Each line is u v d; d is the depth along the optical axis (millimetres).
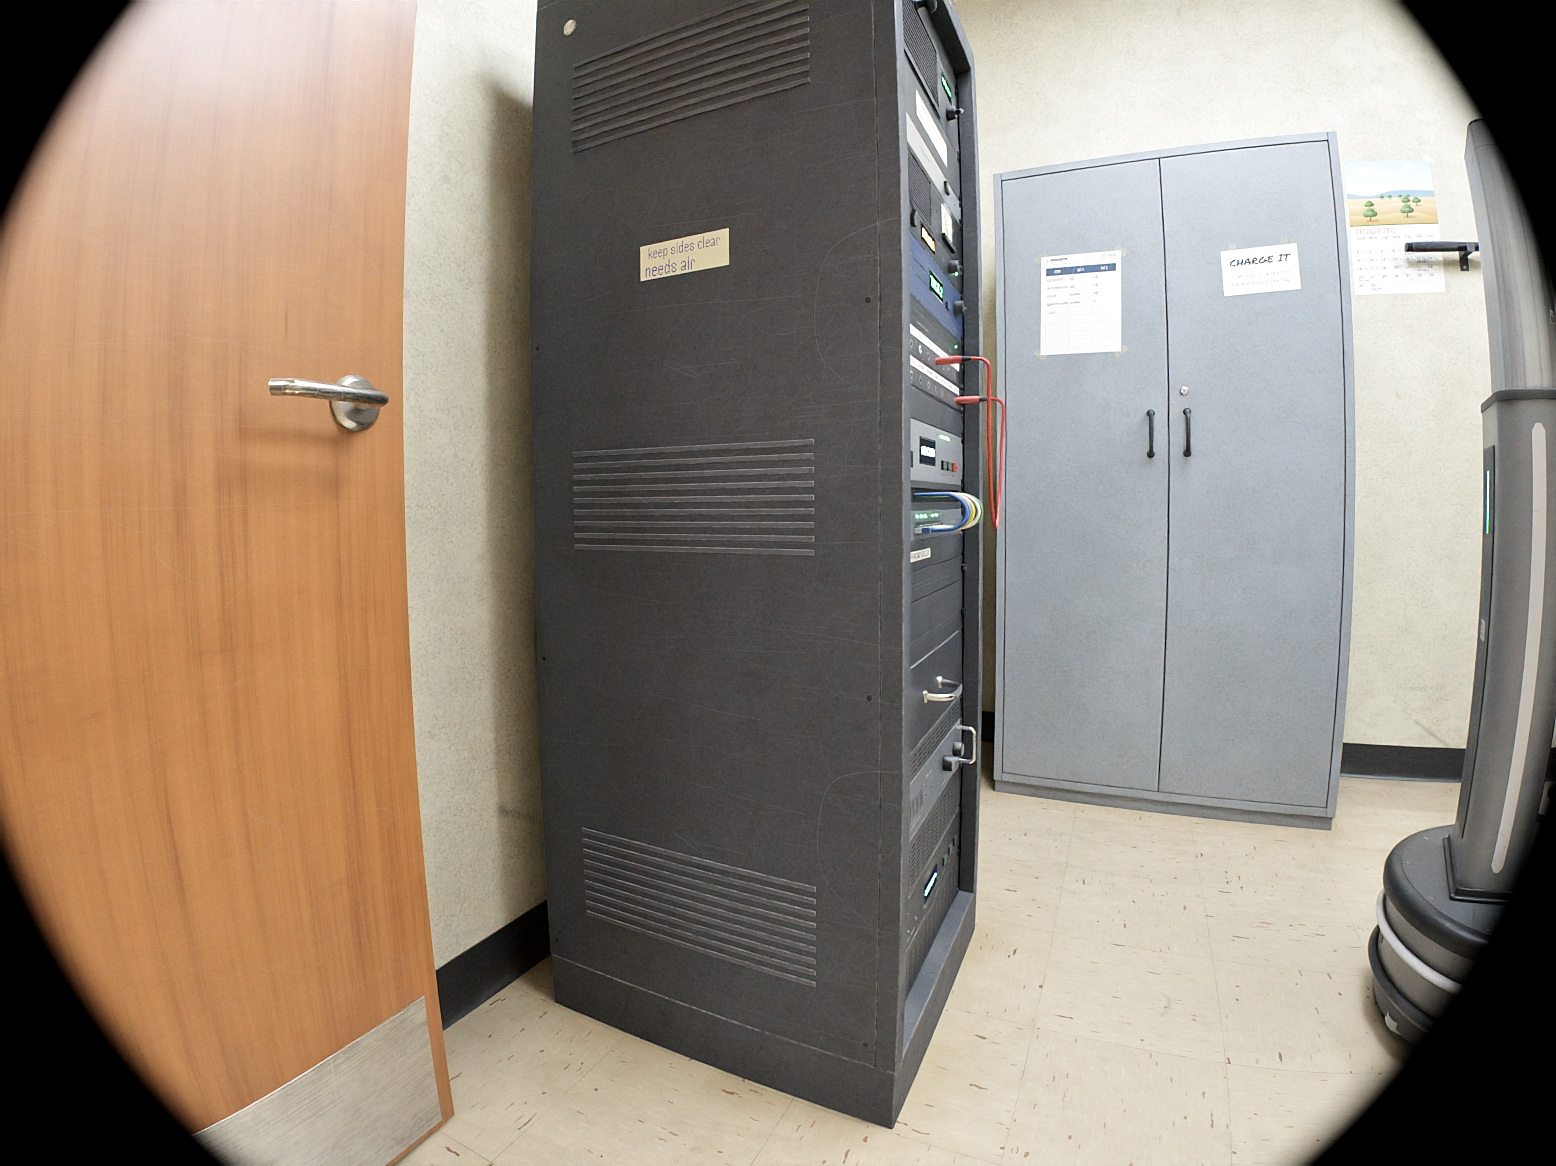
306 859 749
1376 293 1981
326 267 770
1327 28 1964
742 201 963
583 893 1149
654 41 1018
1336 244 1658
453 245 1146
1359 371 2019
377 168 821
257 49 668
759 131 947
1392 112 1903
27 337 501
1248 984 1163
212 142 639
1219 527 1826
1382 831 1677
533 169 1133
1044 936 1378
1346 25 1932
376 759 839
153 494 612
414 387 1090
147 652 607
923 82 1084
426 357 1108
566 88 1097
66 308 531
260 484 710
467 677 1190
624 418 1068
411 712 888
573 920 1163
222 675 673
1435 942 858
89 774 552
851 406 905
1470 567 1893
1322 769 1724
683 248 1008
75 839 533
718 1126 931
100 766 562
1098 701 1982
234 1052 646
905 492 887
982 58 2487
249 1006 671
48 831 511
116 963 549
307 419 758
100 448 567
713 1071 1041
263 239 699
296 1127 695
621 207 1055
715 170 980
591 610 1112
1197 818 1871
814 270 920
